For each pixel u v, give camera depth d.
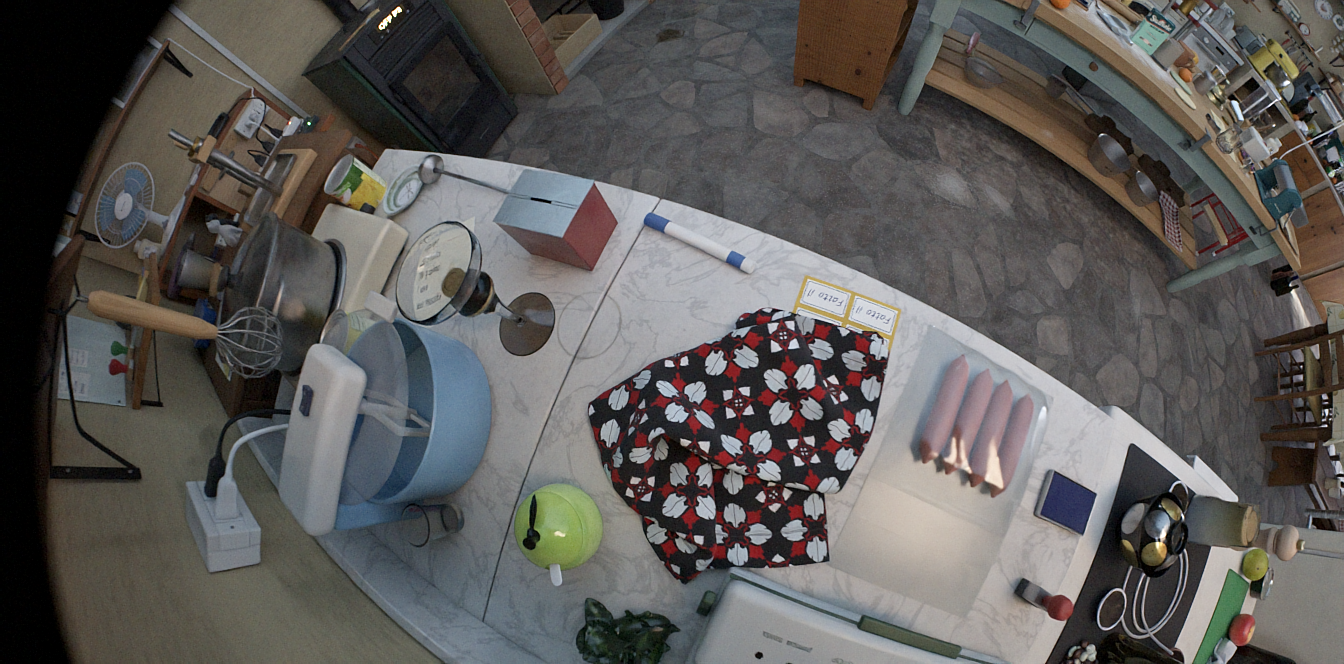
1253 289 1.366
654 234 0.443
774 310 0.416
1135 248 1.359
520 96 1.390
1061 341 1.332
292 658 0.180
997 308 1.338
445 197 0.448
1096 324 1.339
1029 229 1.355
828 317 0.437
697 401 0.416
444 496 0.428
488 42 1.007
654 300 0.439
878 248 1.345
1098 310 1.341
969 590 0.424
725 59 1.392
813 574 0.426
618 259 0.441
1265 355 1.344
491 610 0.422
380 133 0.945
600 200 0.385
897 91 1.386
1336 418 0.681
